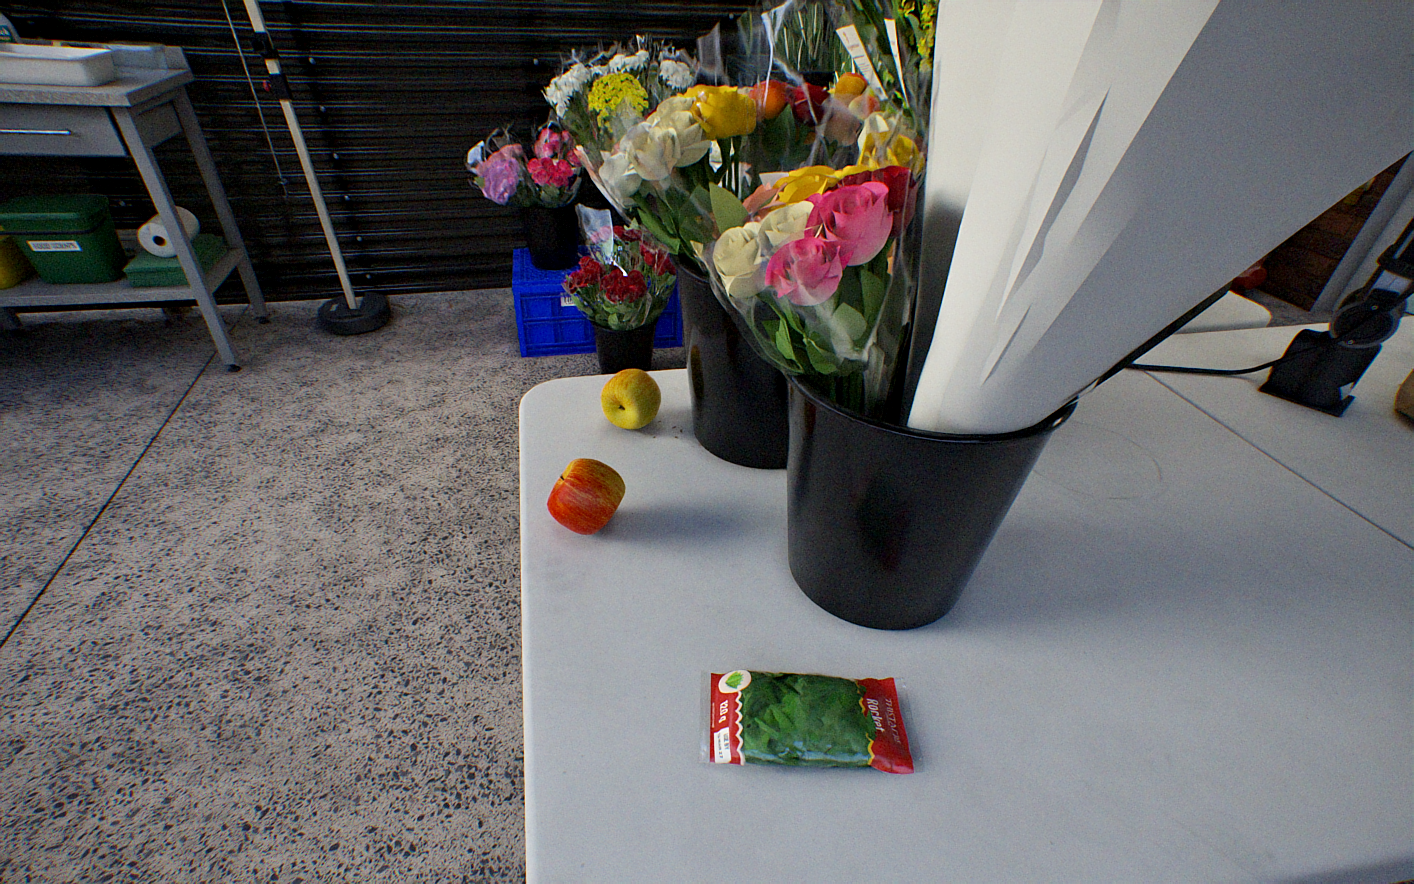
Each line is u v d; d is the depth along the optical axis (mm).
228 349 2380
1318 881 481
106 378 2369
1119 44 246
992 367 407
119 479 1937
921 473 496
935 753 533
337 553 1731
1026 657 609
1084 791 512
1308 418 954
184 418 2190
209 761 1286
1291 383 991
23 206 2140
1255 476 840
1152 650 620
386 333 2706
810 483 568
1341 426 939
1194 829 493
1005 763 528
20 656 1462
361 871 1143
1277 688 592
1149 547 730
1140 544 734
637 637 614
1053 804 503
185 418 2190
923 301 580
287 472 1986
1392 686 599
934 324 567
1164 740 548
